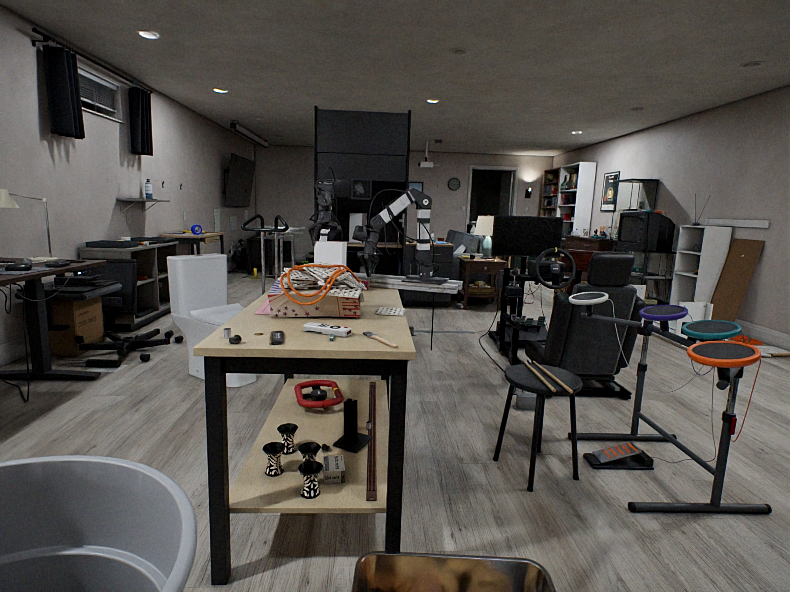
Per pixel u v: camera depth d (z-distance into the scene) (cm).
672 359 373.7
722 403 287.5
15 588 74.0
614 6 273.8
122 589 74.4
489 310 537.2
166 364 321.9
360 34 329.2
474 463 208.2
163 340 348.6
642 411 271.0
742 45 329.5
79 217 387.9
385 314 167.5
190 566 54.0
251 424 237.9
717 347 152.3
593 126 635.2
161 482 69.1
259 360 127.8
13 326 320.6
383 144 318.2
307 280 158.7
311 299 156.0
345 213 376.8
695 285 526.4
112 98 441.8
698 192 531.3
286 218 960.3
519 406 266.4
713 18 286.9
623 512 177.8
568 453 220.0
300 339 133.4
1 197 267.3
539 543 159.3
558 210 860.5
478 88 460.3
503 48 347.5
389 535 137.2
